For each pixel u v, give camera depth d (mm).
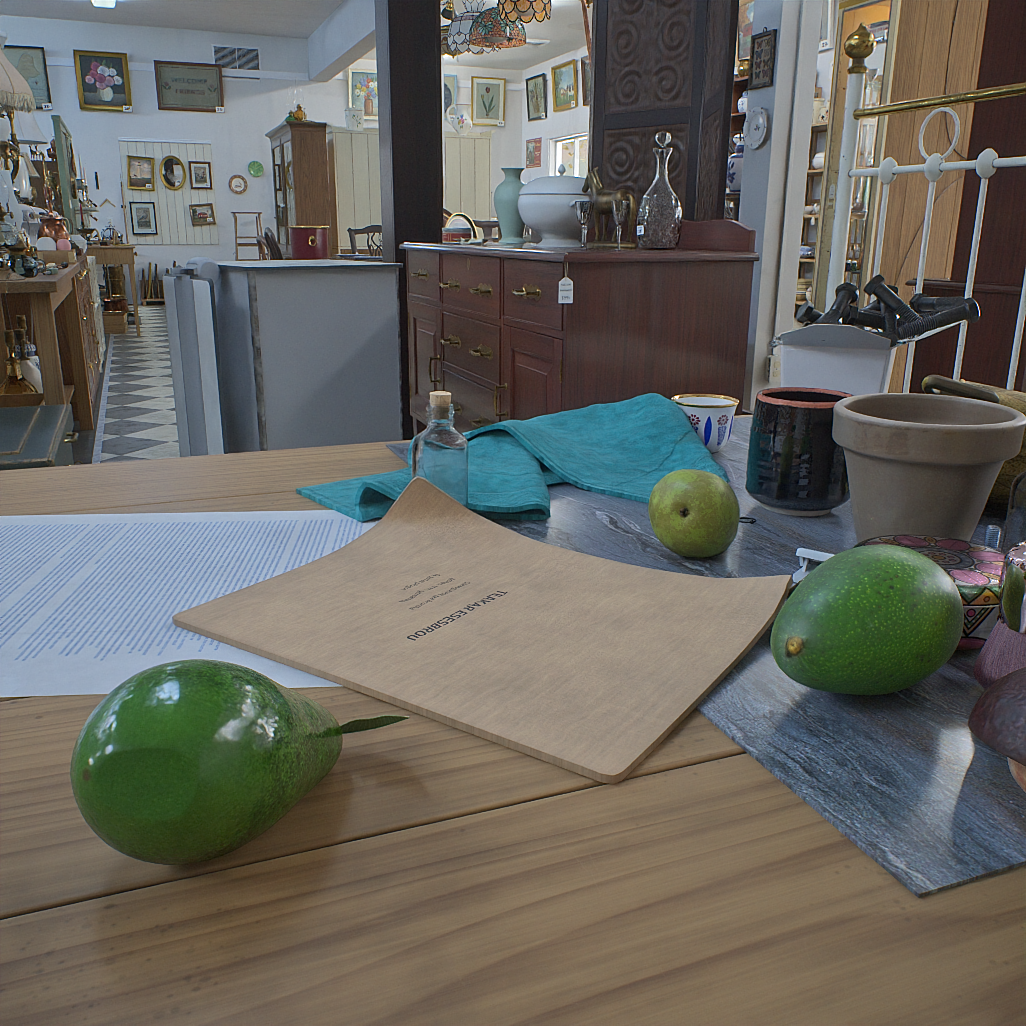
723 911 304
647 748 392
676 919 300
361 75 12478
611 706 425
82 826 345
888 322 798
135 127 11743
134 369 6657
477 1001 268
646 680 448
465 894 311
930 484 577
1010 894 313
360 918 300
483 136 8885
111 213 11905
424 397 3352
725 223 2362
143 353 7494
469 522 647
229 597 547
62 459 2539
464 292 2809
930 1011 266
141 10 10660
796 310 8298
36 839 337
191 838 293
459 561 605
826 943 291
